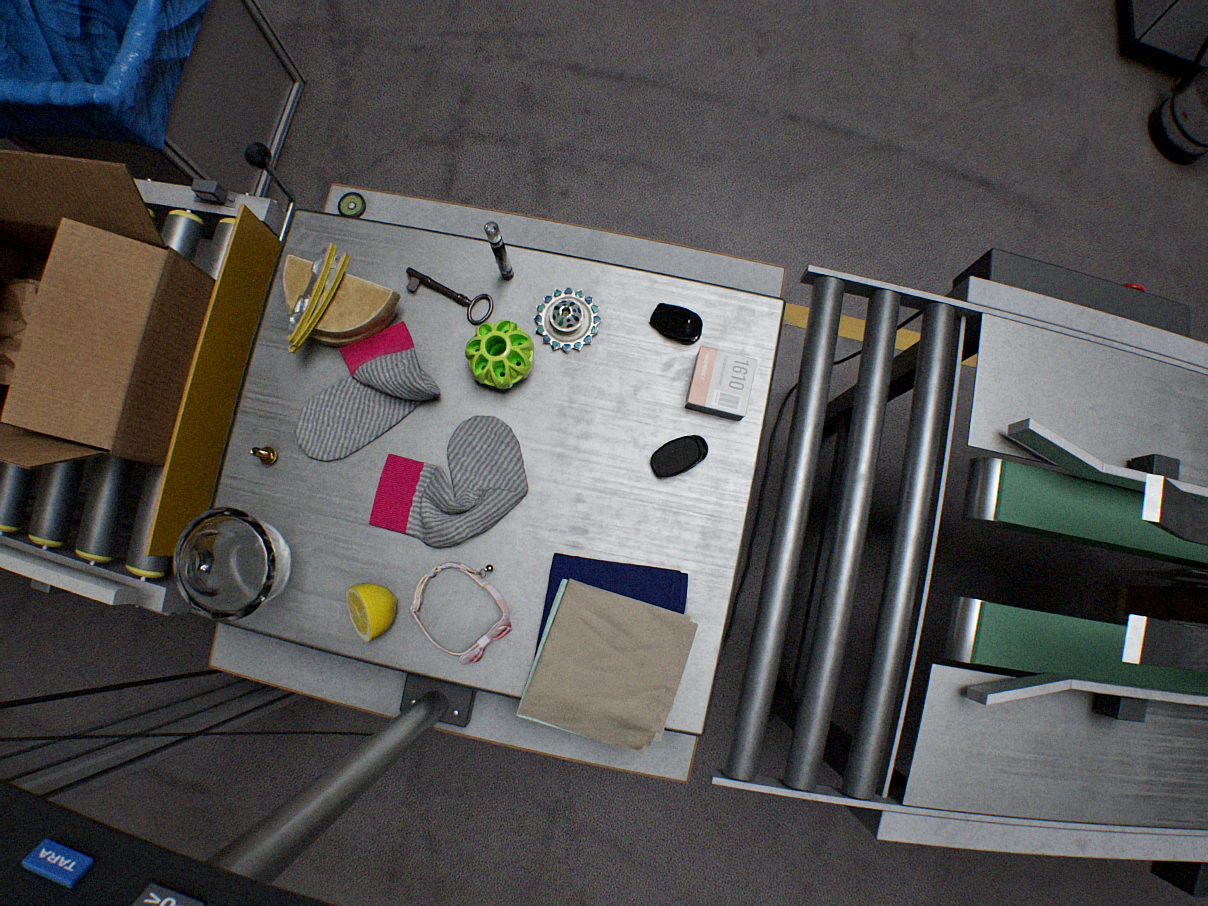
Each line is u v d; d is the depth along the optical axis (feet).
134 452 2.400
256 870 1.158
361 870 5.122
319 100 5.974
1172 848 2.520
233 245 2.736
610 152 5.867
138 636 5.373
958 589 5.364
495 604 2.680
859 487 2.732
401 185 5.850
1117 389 2.784
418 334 2.821
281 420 2.782
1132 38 5.682
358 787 1.714
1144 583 5.341
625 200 5.808
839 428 4.970
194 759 5.240
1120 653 2.625
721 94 5.934
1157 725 2.592
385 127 5.926
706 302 2.827
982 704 2.624
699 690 2.630
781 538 2.718
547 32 6.034
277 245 3.093
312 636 2.669
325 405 2.773
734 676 5.302
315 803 1.481
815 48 5.995
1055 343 2.813
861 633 5.332
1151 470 2.571
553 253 2.862
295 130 5.938
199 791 5.205
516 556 2.704
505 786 5.208
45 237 2.501
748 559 5.398
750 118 5.901
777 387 5.590
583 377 2.791
